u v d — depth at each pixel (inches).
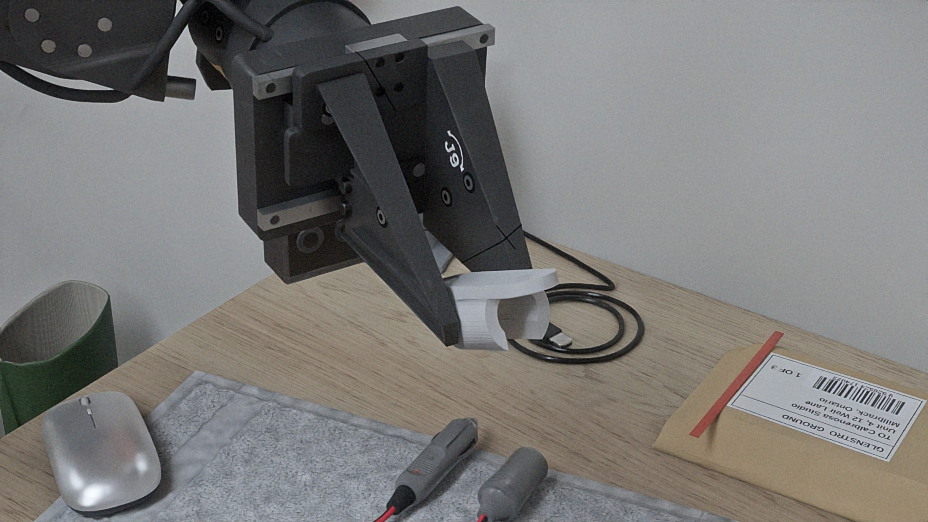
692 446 35.77
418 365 39.00
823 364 37.32
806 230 40.16
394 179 21.23
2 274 65.66
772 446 34.83
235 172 53.34
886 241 38.84
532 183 45.25
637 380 38.42
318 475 34.84
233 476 34.81
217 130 52.99
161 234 57.49
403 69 21.96
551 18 42.32
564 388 38.11
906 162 37.59
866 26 36.73
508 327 21.66
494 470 35.00
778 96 39.00
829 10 37.14
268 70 21.49
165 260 58.02
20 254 64.11
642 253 43.83
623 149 42.69
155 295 59.38
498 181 21.87
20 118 59.95
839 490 34.12
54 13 23.40
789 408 35.67
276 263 25.79
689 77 40.39
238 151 22.63
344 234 23.26
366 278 42.74
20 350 57.68
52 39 23.60
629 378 38.49
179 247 57.14
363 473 34.90
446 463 34.25
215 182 54.24
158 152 55.52
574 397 37.78
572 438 36.32
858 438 34.69
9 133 60.85
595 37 41.68
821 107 38.38
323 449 35.68
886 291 39.45
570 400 37.67
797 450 34.55
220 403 37.27
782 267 41.11
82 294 58.26
